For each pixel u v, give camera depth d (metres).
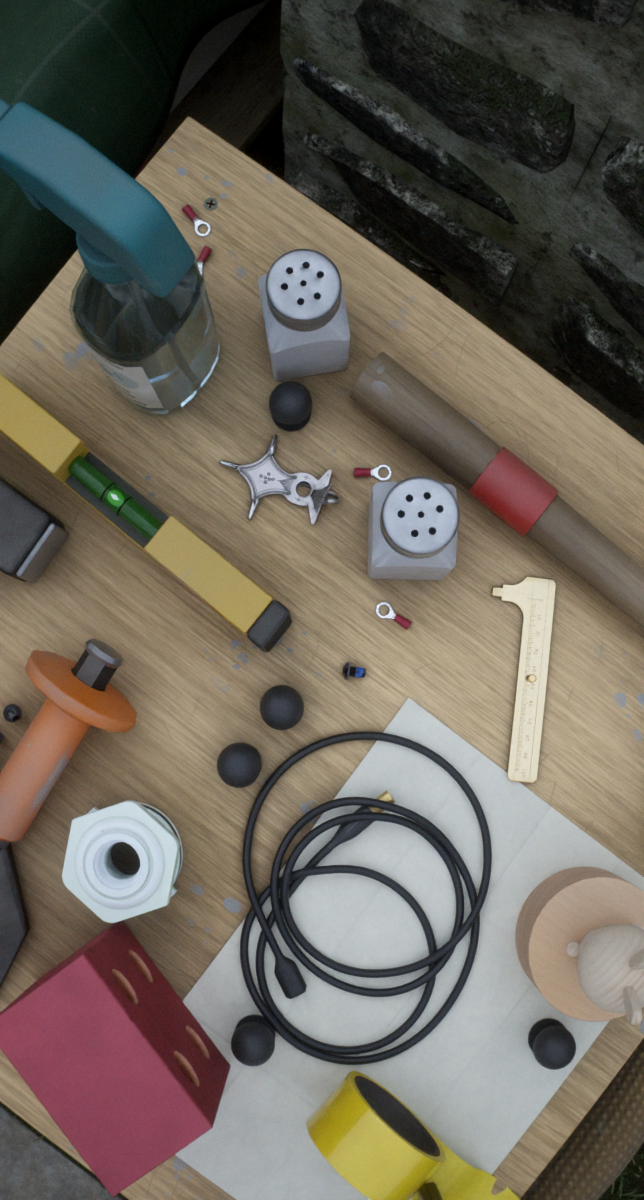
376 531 0.596
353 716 0.655
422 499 0.568
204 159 0.681
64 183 0.425
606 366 0.839
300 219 0.678
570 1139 0.690
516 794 0.651
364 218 0.933
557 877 0.634
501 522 0.664
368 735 0.649
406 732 0.654
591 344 0.826
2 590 0.660
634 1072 0.686
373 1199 0.565
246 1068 0.638
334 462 0.666
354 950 0.644
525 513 0.632
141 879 0.598
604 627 0.659
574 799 0.652
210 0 0.894
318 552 0.662
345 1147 0.570
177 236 0.453
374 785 0.651
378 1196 0.565
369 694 0.656
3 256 0.830
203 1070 0.585
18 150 0.427
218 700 0.656
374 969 0.641
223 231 0.677
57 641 0.658
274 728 0.631
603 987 0.540
